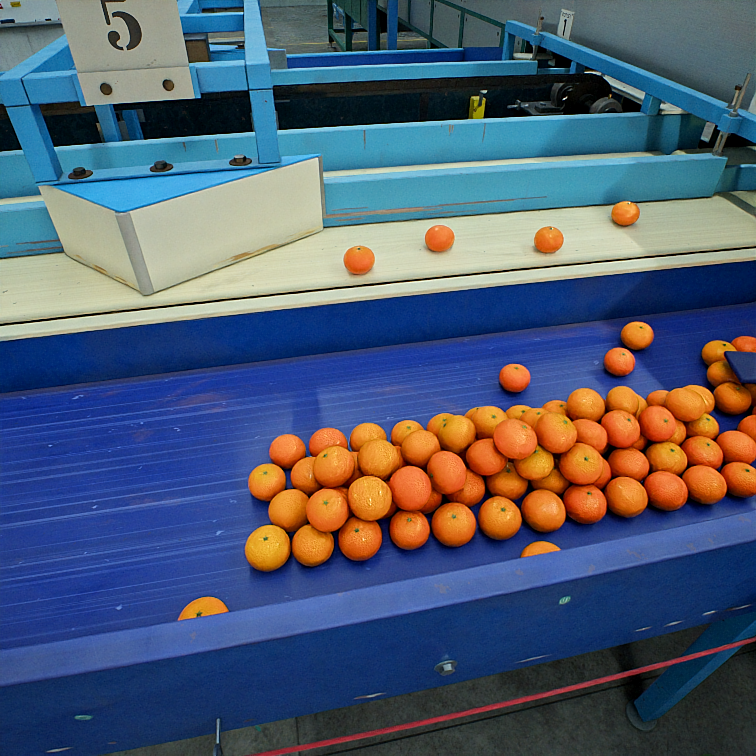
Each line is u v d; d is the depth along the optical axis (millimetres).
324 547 655
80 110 1327
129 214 833
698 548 572
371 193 1091
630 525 721
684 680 1147
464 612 558
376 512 655
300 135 1308
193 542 701
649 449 776
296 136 1307
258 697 605
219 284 959
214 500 752
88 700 528
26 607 632
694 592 662
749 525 593
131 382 939
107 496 756
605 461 751
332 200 1085
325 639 535
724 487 720
